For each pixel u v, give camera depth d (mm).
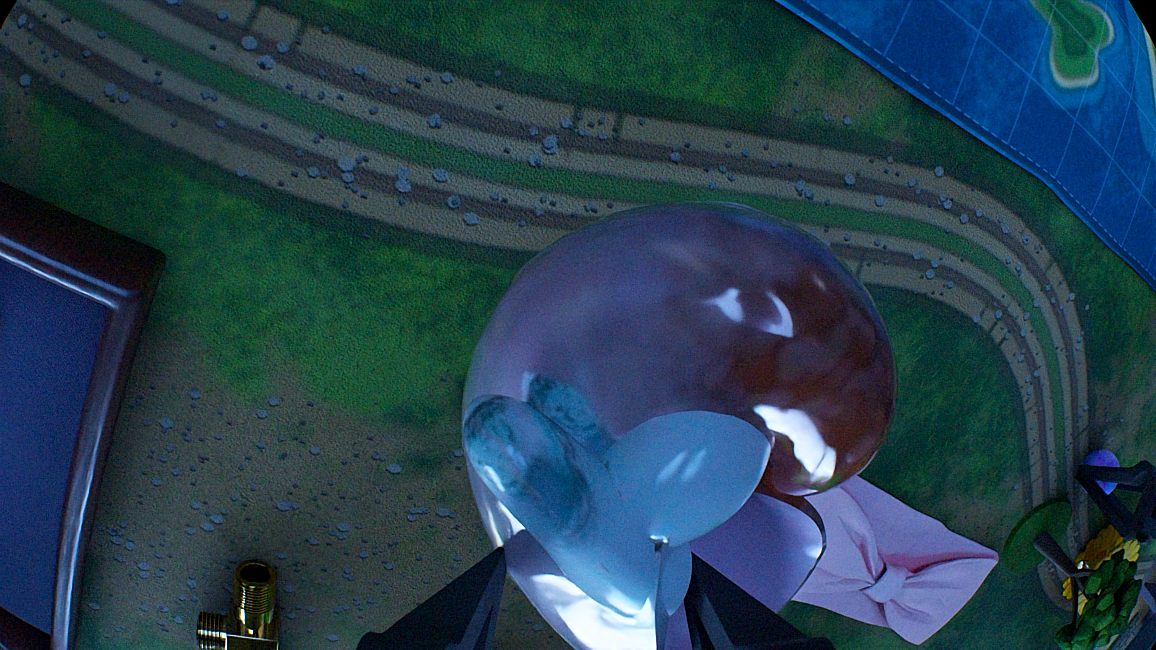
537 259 211
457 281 316
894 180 347
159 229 274
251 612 335
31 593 316
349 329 313
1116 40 342
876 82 323
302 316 305
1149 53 352
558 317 193
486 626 206
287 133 273
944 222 365
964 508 472
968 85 328
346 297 307
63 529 273
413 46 271
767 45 303
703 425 191
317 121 274
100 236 257
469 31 274
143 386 299
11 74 226
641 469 189
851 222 351
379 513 356
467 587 200
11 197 238
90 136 250
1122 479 434
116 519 322
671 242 186
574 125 300
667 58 296
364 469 344
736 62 304
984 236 376
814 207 343
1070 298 416
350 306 309
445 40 273
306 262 296
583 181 311
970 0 311
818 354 181
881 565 450
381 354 322
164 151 262
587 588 195
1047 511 503
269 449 327
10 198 237
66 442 290
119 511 321
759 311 179
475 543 378
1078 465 497
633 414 193
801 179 335
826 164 335
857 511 428
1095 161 372
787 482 216
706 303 180
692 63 300
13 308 259
